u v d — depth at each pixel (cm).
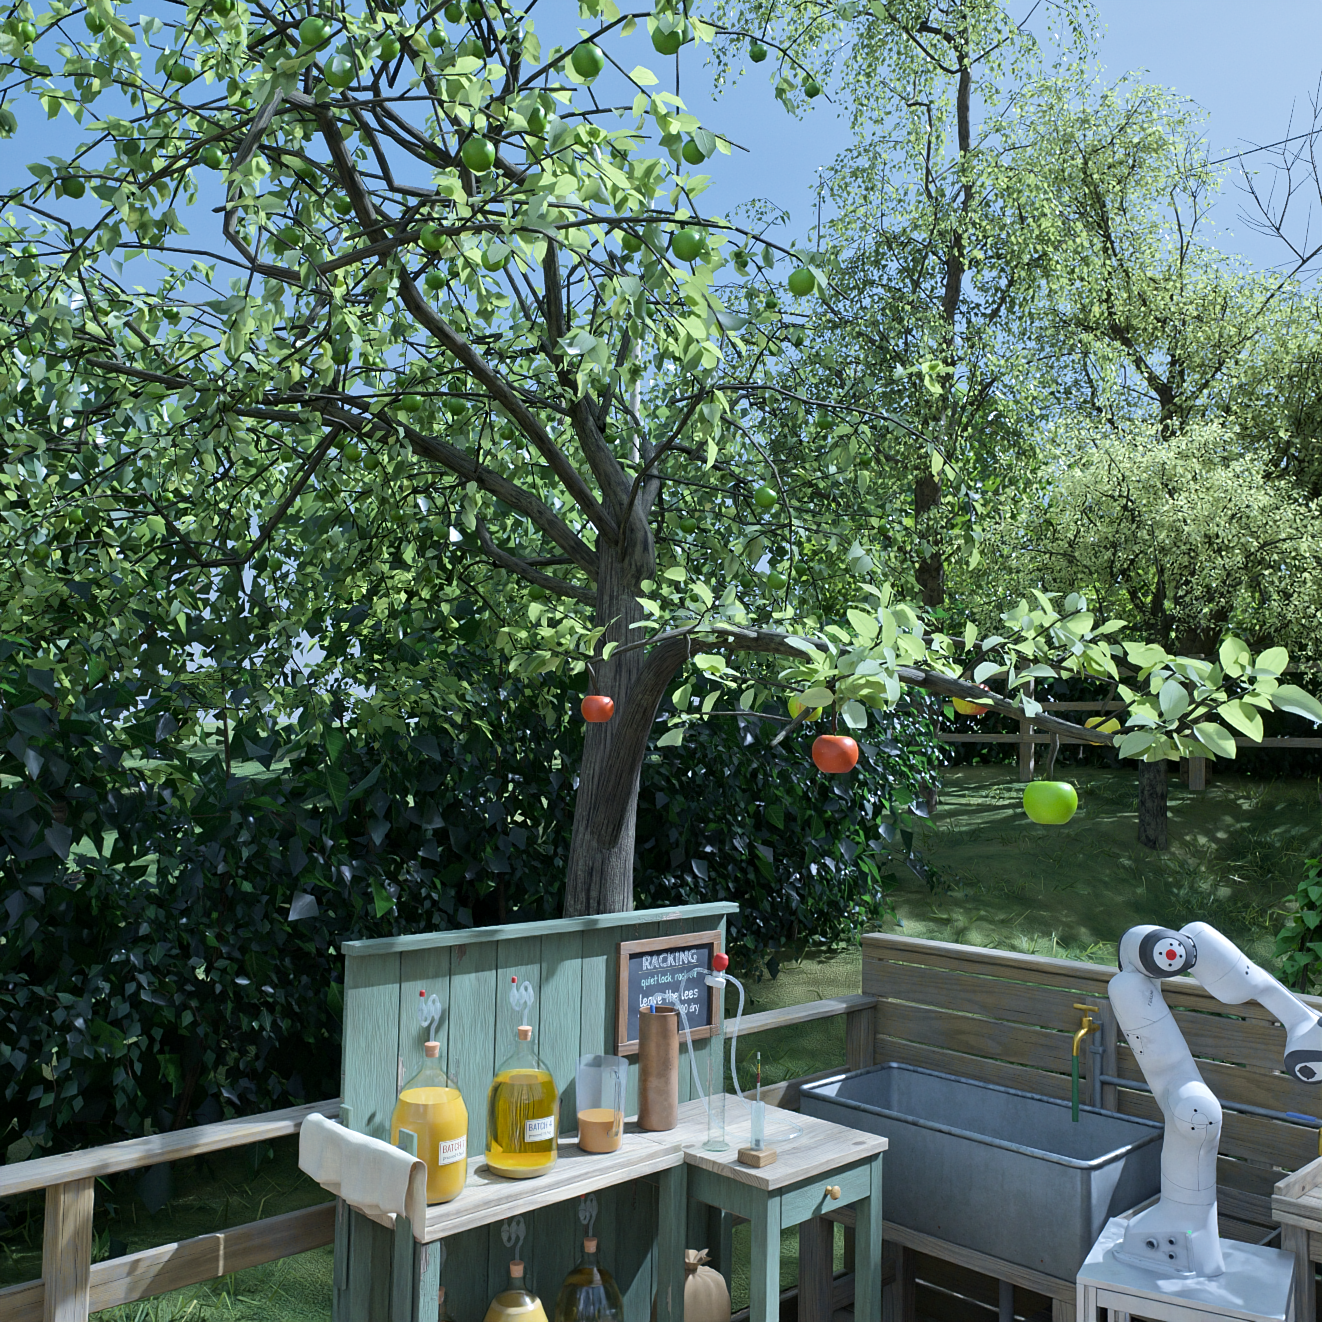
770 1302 301.9
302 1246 292.2
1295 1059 275.5
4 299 279.9
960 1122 403.3
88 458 1599.9
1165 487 1148.4
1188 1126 266.2
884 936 443.4
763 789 766.6
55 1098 453.8
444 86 259.2
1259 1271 272.1
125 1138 503.5
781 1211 305.9
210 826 474.0
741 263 496.3
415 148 399.5
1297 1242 285.7
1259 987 278.4
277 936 489.1
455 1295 307.6
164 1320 408.1
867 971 444.8
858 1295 331.4
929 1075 412.1
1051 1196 328.6
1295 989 651.1
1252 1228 337.9
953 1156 349.3
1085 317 1531.5
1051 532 1245.3
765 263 250.6
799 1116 352.3
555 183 206.1
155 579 436.4
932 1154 353.9
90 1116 498.0
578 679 680.3
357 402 429.3
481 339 494.0
